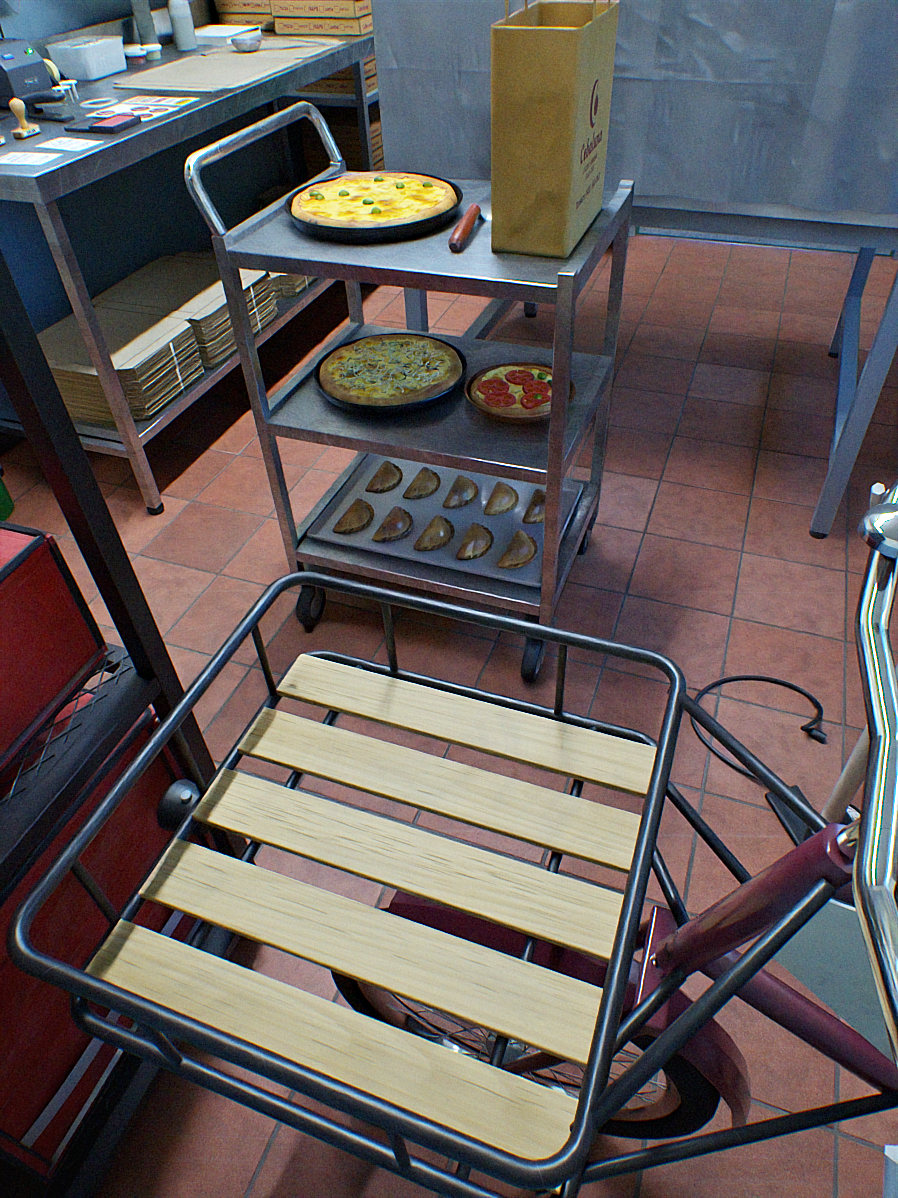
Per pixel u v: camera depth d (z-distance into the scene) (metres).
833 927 0.612
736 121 1.529
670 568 2.022
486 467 1.438
